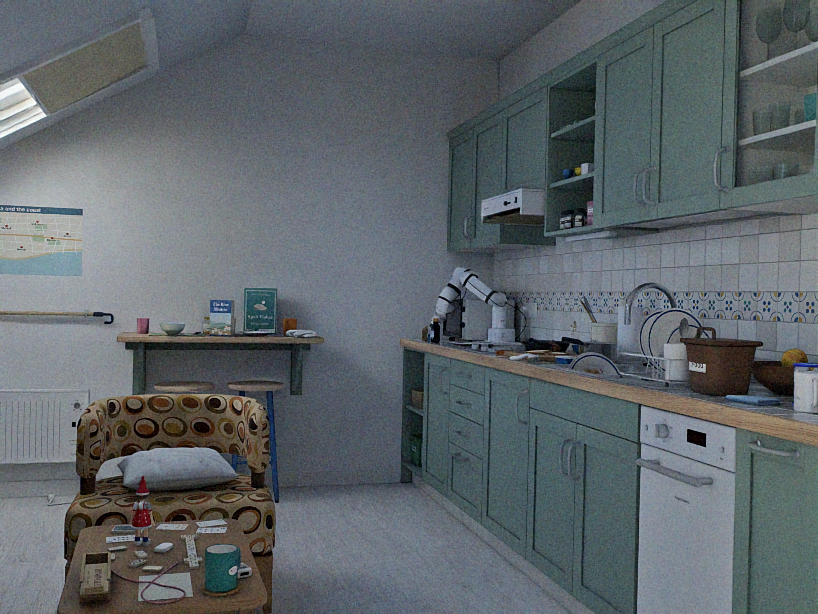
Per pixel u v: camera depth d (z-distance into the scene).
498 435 3.579
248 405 3.270
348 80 4.994
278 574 3.375
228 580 1.996
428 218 5.142
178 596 1.972
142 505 2.352
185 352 4.760
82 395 4.534
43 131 4.541
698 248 3.172
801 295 2.640
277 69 4.878
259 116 4.854
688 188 2.716
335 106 4.974
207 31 4.397
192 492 2.973
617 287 3.754
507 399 3.489
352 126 5.004
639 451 2.484
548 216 3.763
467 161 4.837
